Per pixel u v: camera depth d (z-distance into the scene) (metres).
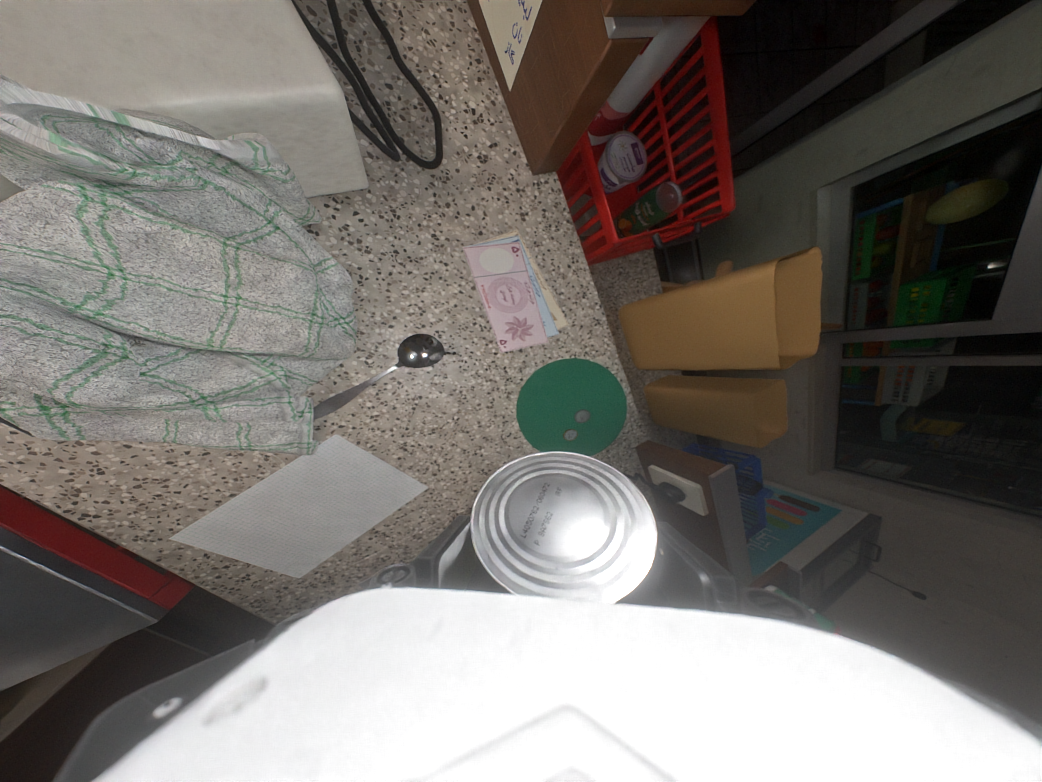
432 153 0.242
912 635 1.213
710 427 0.567
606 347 0.368
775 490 1.597
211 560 0.268
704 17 0.300
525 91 0.226
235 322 0.182
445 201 0.255
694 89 1.216
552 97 0.211
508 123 0.256
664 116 0.418
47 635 0.262
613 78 0.189
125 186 0.138
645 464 0.445
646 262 0.580
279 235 0.192
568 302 0.329
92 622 0.272
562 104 0.207
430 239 0.259
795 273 0.386
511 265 0.290
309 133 0.160
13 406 0.174
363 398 0.277
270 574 0.291
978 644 1.132
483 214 0.270
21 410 0.168
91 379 0.143
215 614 1.100
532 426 0.354
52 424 0.177
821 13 1.341
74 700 0.743
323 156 0.178
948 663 1.111
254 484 0.263
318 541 0.299
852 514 1.325
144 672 0.878
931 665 1.119
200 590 1.056
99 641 0.279
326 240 0.232
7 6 0.105
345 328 0.234
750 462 0.649
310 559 0.301
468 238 0.271
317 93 0.141
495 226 0.277
